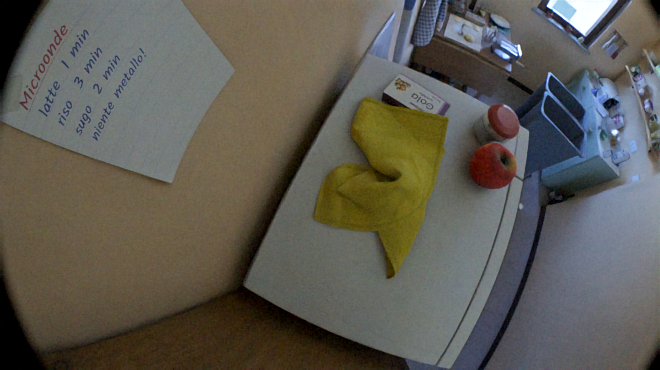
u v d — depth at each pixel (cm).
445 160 33.5
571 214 133.4
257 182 29.9
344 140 34.5
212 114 16.5
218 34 12.6
